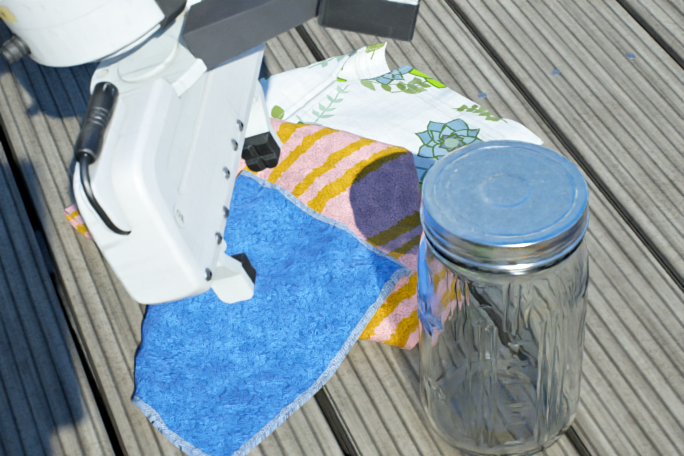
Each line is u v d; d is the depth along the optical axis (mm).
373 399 952
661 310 998
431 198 827
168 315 985
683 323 989
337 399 953
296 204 1033
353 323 970
